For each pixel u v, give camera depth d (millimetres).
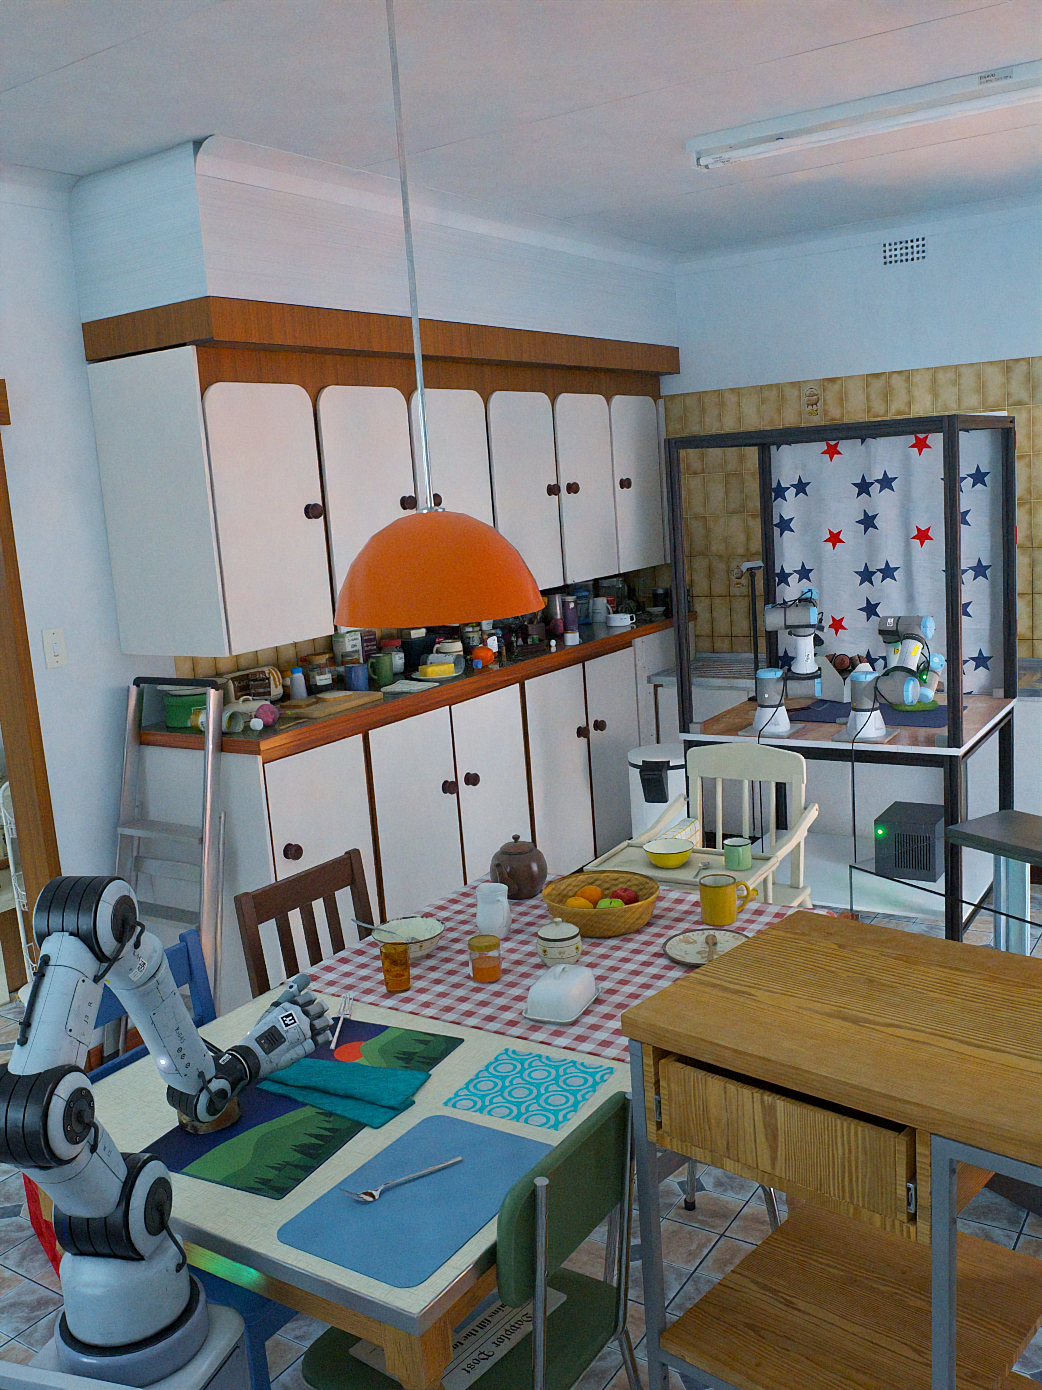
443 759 4410
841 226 5269
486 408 4747
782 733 4164
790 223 5151
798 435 3914
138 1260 1576
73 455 3724
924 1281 1880
